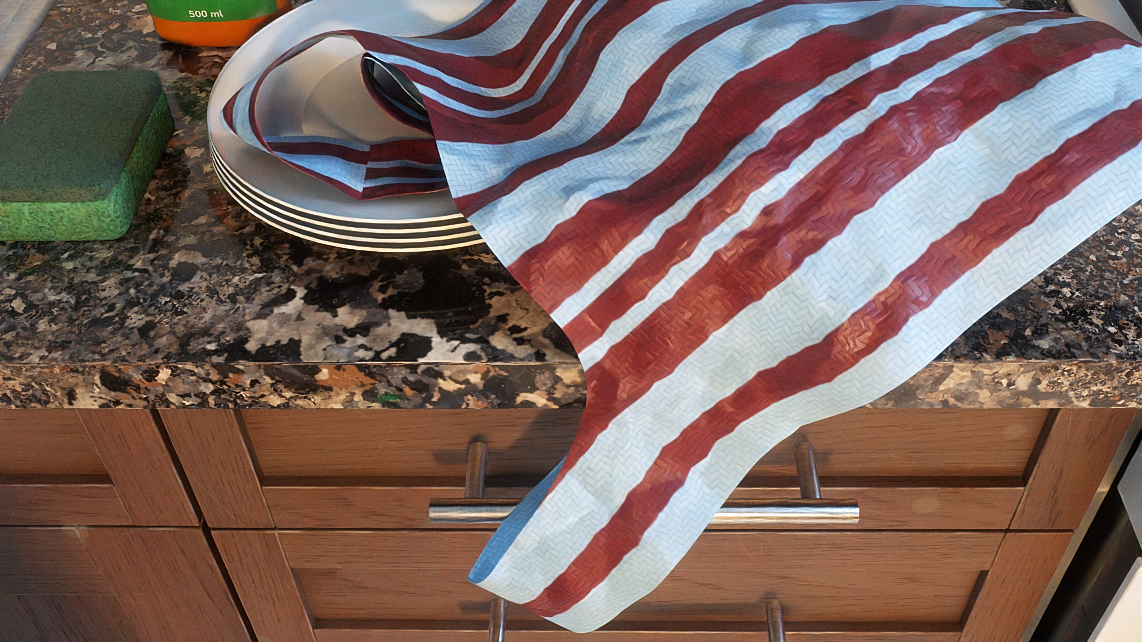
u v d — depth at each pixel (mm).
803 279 423
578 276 442
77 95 544
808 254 423
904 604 671
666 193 438
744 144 430
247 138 479
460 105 503
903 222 426
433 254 504
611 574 492
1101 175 416
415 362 458
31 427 569
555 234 444
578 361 456
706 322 440
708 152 438
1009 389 462
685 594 668
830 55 450
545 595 508
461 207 459
